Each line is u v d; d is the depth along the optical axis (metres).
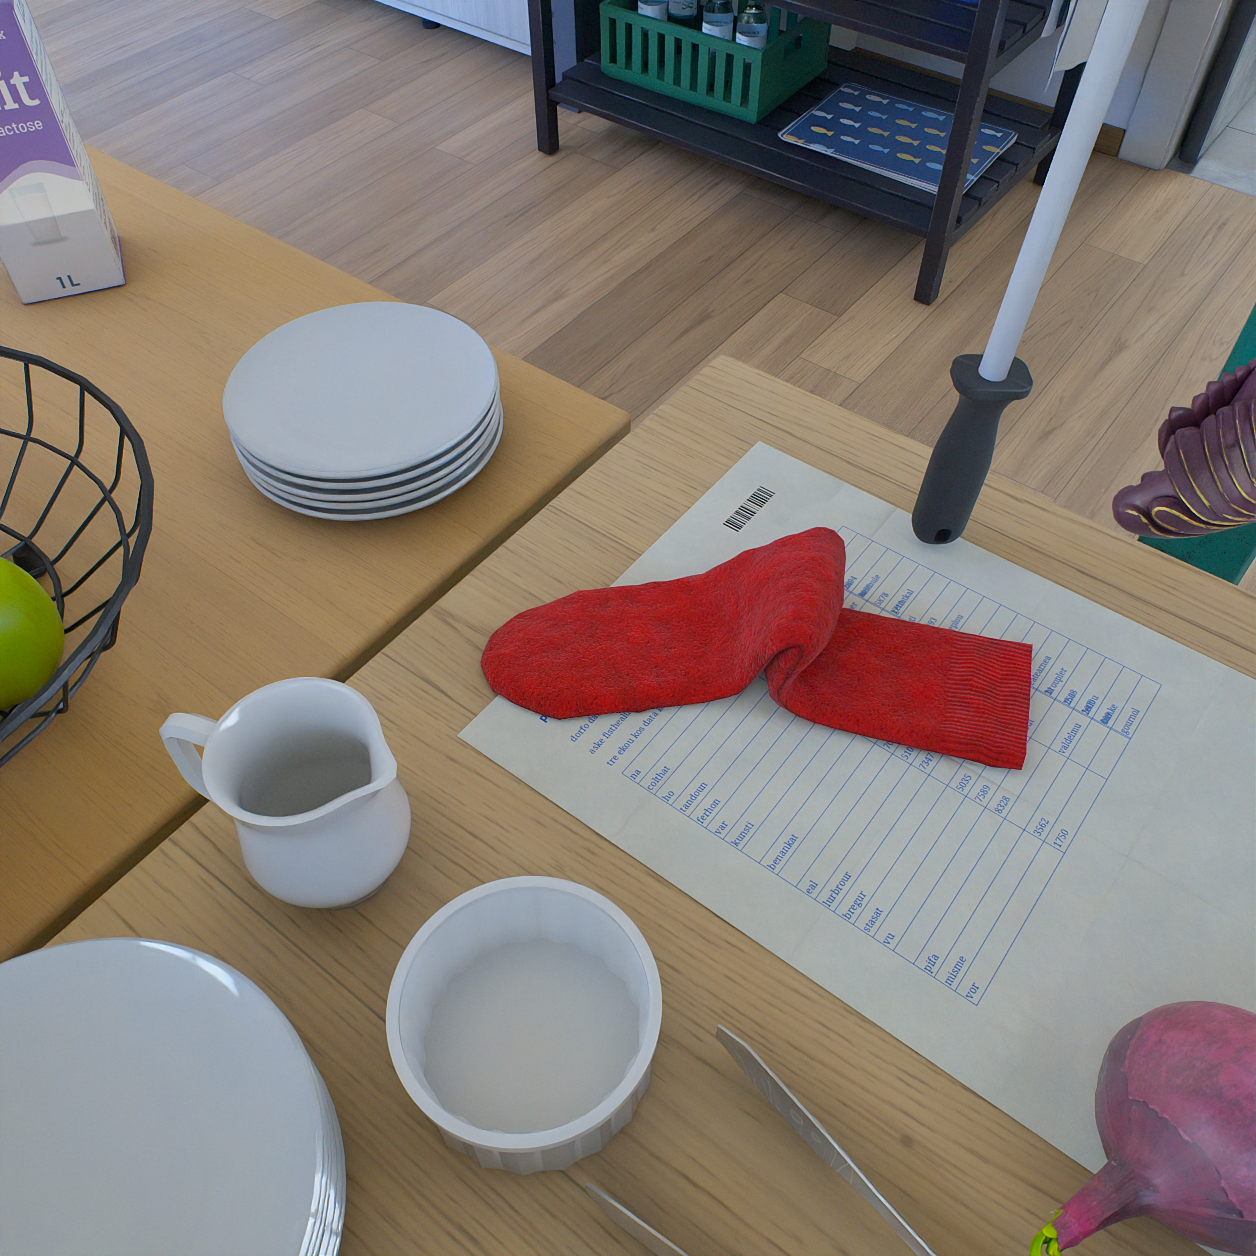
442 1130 0.359
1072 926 0.429
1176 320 2.155
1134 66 2.407
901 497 0.577
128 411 0.716
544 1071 0.392
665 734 0.485
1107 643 0.515
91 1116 0.343
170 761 0.550
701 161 2.539
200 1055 0.354
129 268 0.816
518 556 0.553
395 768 0.381
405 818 0.422
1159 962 0.420
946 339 2.122
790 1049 0.401
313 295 0.794
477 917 0.397
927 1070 0.396
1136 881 0.440
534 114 2.682
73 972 0.367
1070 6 1.749
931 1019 0.407
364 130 2.638
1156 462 1.905
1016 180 2.267
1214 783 0.468
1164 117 2.422
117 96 2.751
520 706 0.492
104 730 0.561
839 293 2.217
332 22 3.007
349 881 0.405
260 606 0.612
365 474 0.610
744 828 0.456
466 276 2.261
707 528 0.563
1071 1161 0.377
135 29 2.987
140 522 0.527
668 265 2.281
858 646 0.504
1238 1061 0.327
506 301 2.207
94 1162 0.335
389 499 0.629
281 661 0.588
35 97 0.695
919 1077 0.395
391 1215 0.368
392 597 0.616
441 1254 0.361
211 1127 0.341
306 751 0.435
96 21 3.020
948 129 2.299
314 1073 0.351
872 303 2.195
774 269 2.270
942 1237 0.363
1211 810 0.460
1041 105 2.568
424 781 0.472
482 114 2.683
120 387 0.731
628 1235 0.364
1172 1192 0.327
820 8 1.948
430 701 0.498
